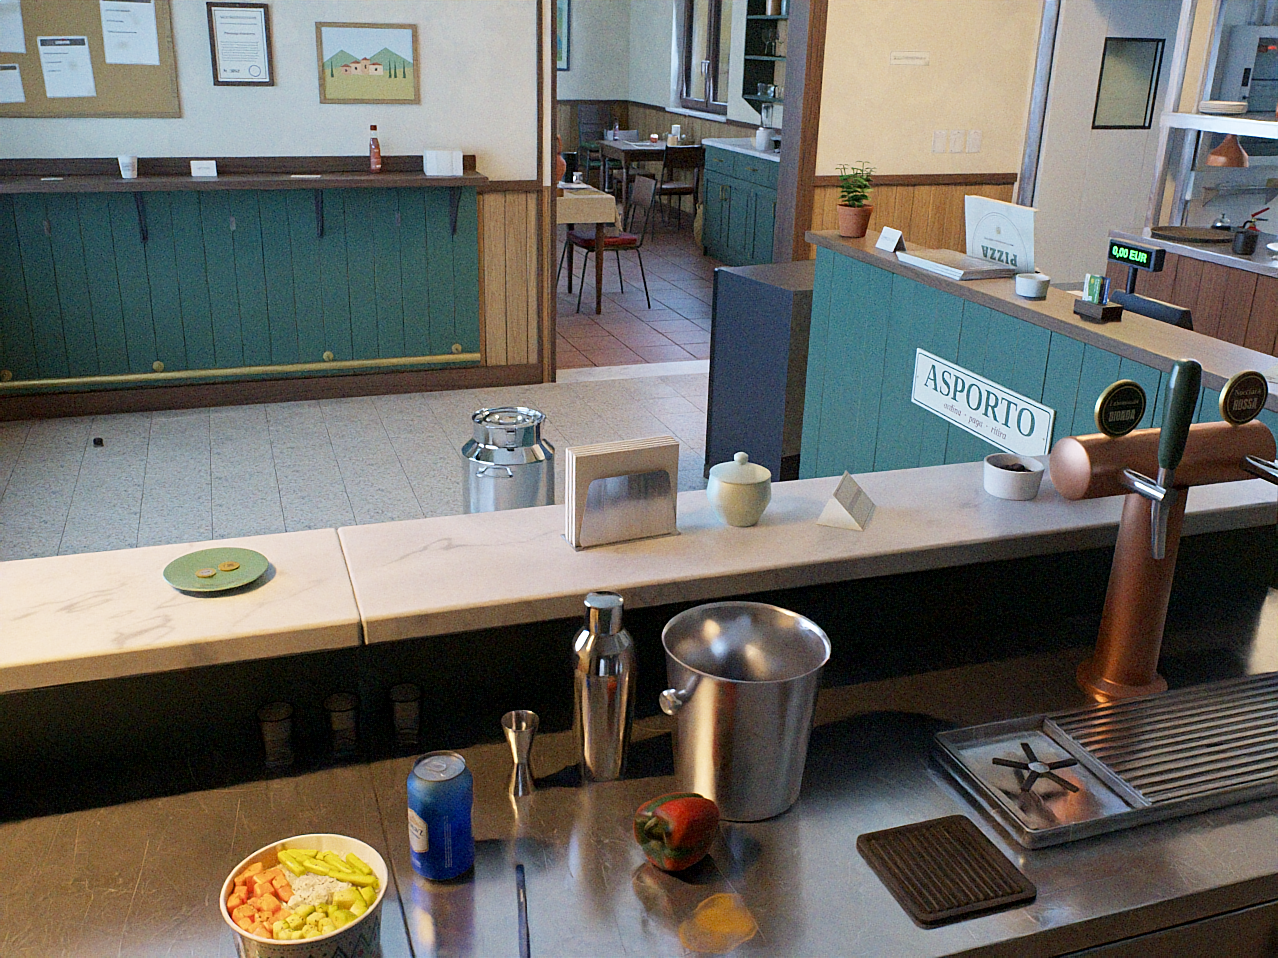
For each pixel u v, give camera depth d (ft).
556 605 4.583
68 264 17.069
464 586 4.600
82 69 16.359
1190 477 4.887
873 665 5.424
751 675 4.657
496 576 4.691
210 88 16.989
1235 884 4.080
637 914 3.858
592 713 4.401
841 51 19.877
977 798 4.458
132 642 4.124
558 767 4.615
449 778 3.856
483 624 4.508
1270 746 4.709
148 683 4.501
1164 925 4.028
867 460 12.405
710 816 4.048
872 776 4.610
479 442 13.383
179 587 4.437
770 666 4.618
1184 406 4.387
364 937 3.539
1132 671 5.172
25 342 17.235
